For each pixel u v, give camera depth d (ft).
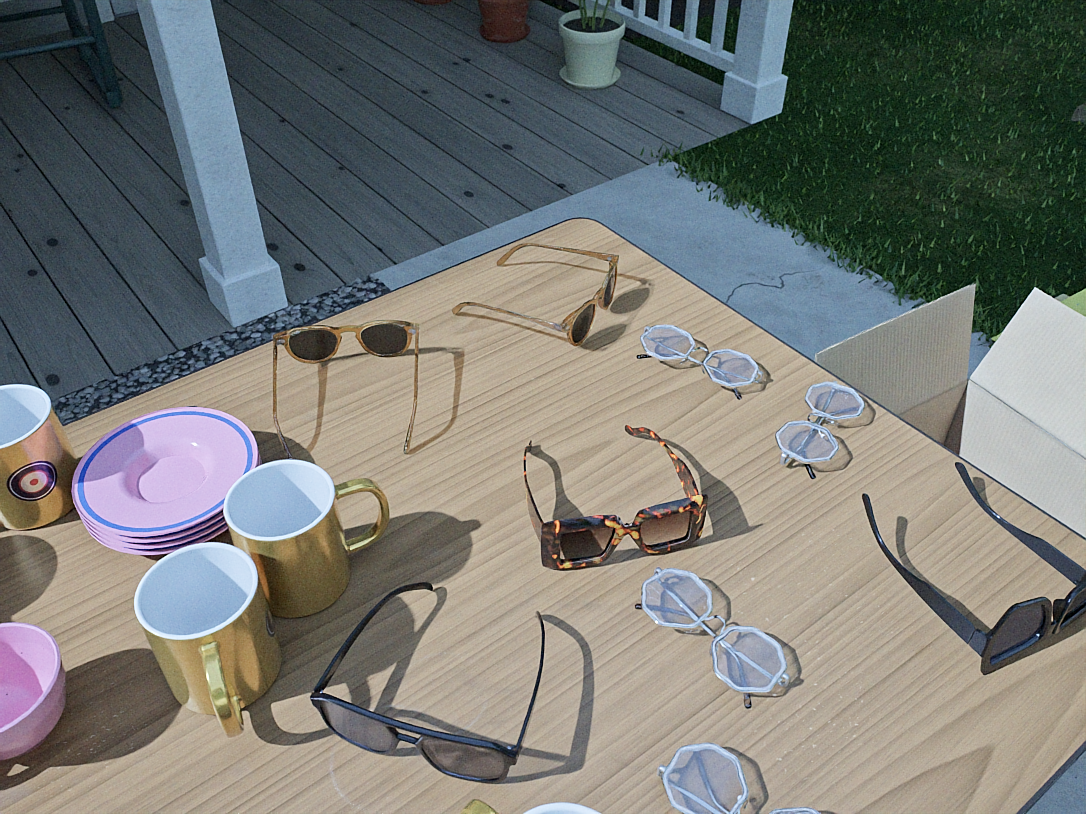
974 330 7.303
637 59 11.154
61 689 2.112
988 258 8.040
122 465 2.662
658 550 2.568
